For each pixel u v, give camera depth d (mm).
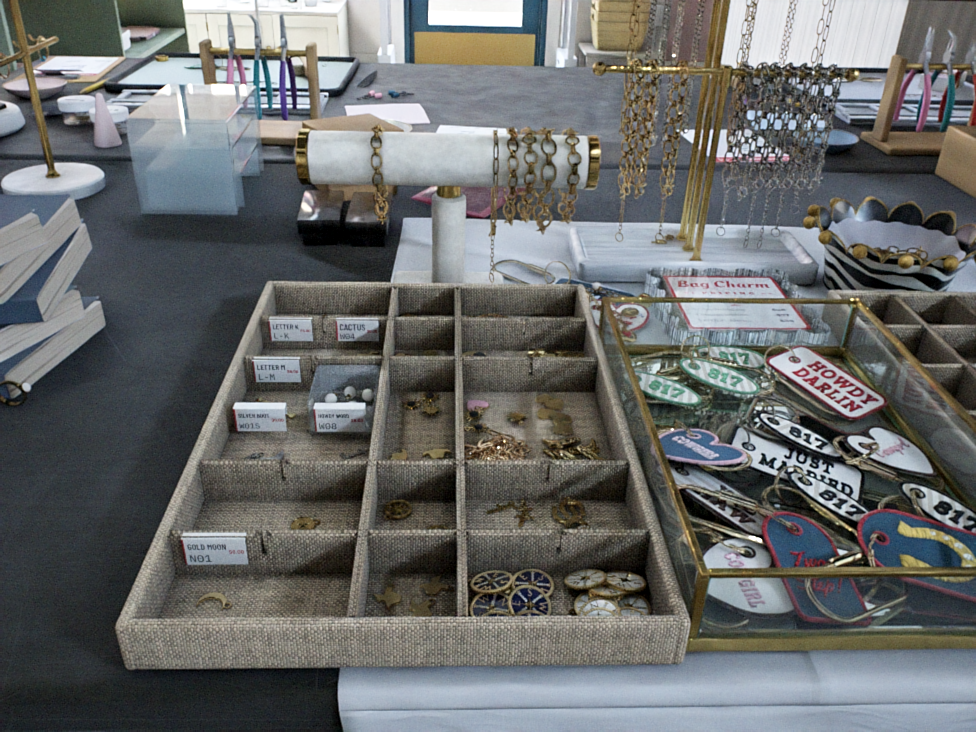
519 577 424
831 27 3304
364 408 515
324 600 412
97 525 461
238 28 5111
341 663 376
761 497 476
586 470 473
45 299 568
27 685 372
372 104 1281
